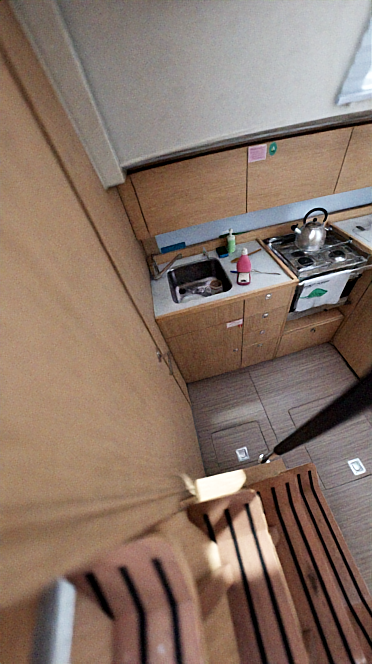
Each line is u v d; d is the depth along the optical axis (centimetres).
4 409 15.7
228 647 40.3
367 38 48.8
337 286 115.0
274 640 41.1
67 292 30.5
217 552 52.5
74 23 38.7
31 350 20.4
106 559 30.5
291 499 74.5
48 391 21.2
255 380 168.7
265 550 51.2
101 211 59.4
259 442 138.7
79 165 49.3
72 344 28.3
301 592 59.8
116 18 39.4
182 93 54.6
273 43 48.0
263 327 135.1
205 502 52.2
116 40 42.4
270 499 74.3
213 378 176.4
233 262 127.2
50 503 17.1
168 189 100.5
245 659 40.1
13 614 24.5
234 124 65.3
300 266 122.2
